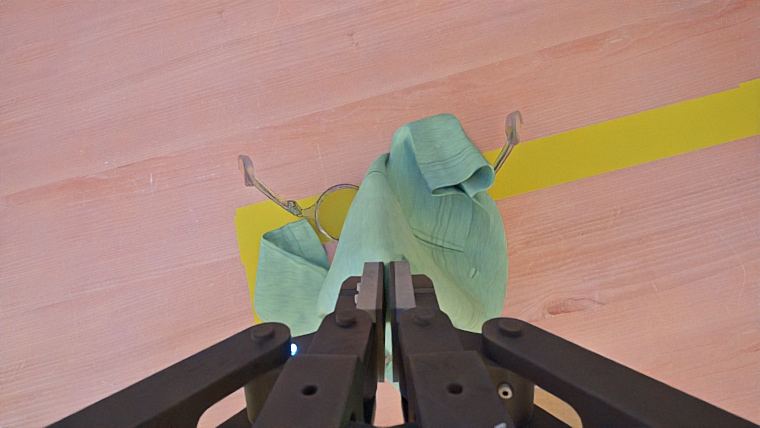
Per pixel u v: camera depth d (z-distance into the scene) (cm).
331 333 8.3
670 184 27.3
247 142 30.9
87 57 34.0
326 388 5.8
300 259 27.6
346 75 31.4
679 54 29.3
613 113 28.8
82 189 31.2
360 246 16.5
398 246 15.0
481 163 23.3
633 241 26.7
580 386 6.3
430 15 31.9
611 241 26.8
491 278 26.4
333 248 28.4
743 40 29.1
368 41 31.9
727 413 5.6
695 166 27.4
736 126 27.7
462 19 31.6
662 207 27.0
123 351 28.1
